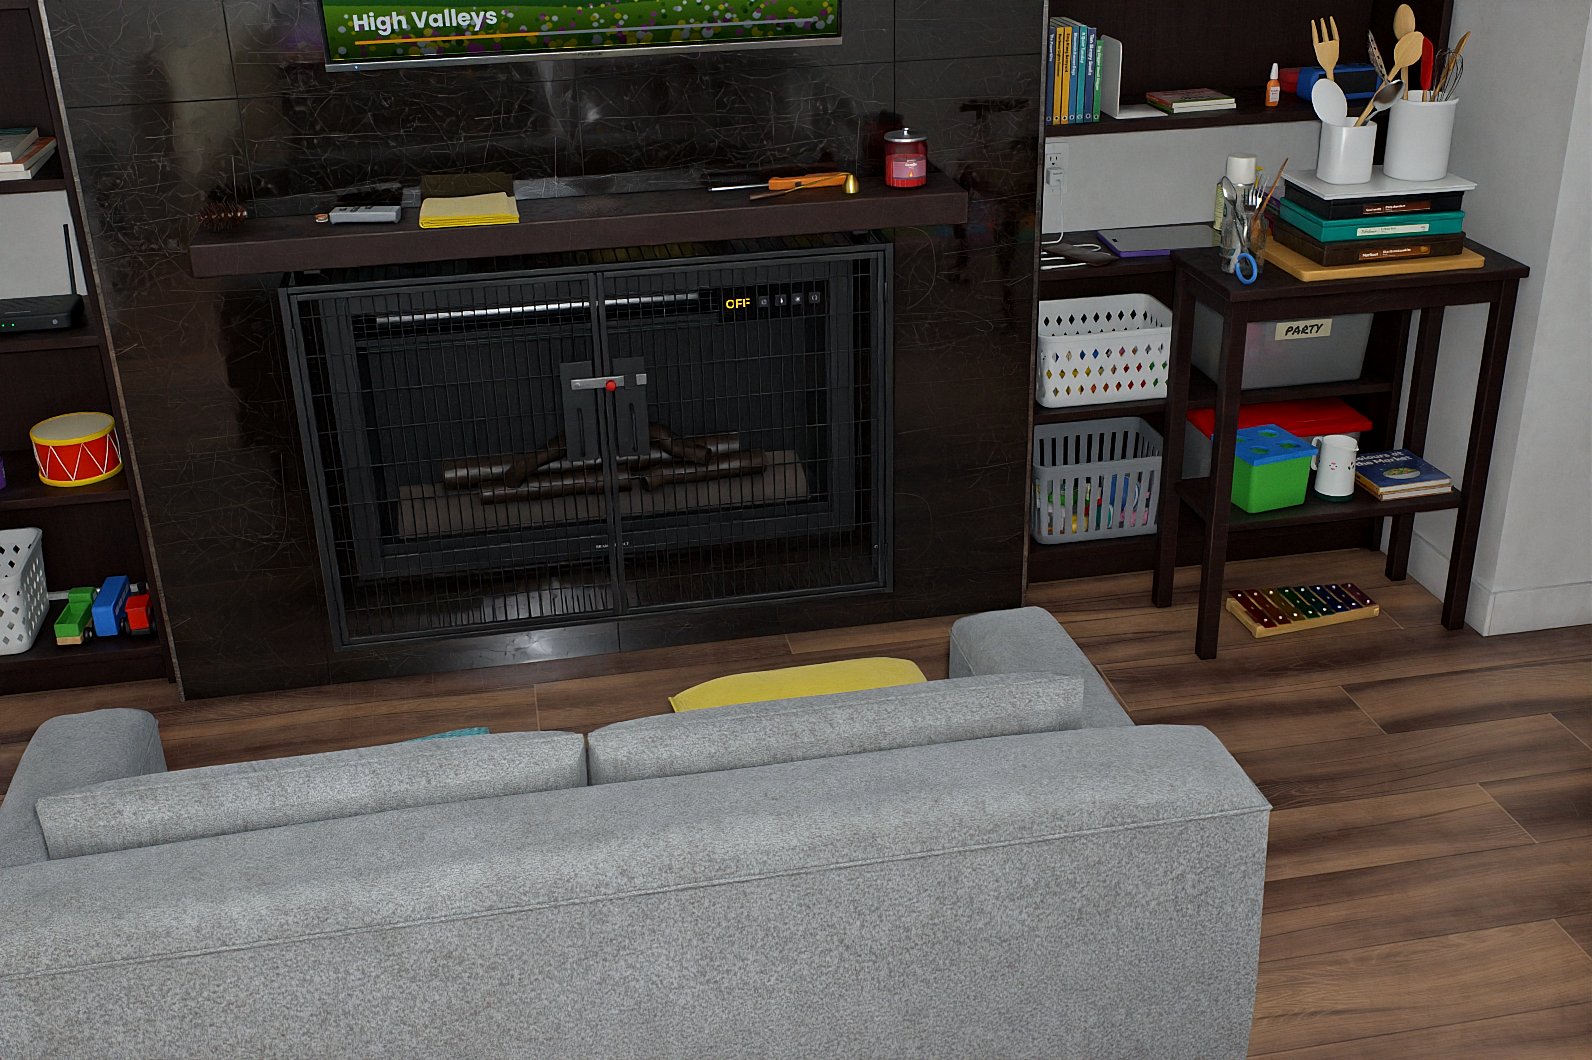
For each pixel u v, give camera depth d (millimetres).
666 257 3256
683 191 3190
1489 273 3243
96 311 3174
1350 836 2931
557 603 3514
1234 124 3456
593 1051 1772
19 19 3207
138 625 3492
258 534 3329
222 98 2985
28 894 1643
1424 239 3239
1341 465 3456
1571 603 3574
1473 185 3212
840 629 3662
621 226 3042
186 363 3164
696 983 1761
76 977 1617
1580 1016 2507
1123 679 3439
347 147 3060
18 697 3475
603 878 1688
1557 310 3288
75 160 2980
